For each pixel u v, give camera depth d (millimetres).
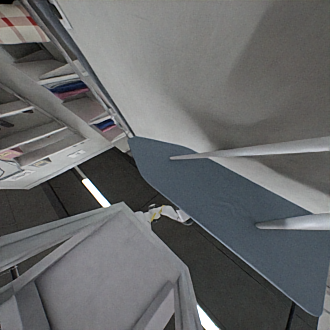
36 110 1027
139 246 284
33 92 927
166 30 227
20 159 1190
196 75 264
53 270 257
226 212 331
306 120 205
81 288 239
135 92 501
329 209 349
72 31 423
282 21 140
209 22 180
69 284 243
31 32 433
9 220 2385
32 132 1060
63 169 1787
